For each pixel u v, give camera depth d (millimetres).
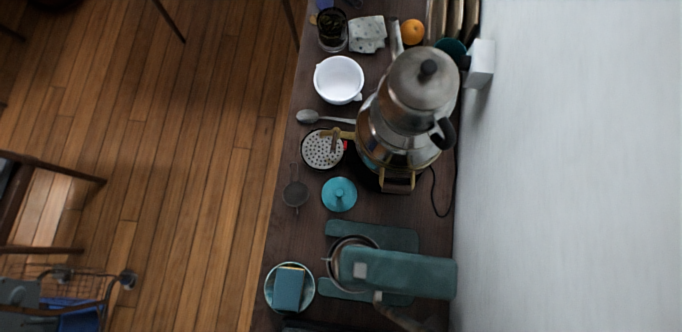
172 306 1677
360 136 693
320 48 1044
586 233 408
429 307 872
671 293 294
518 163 602
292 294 831
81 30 2035
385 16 1070
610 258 367
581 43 464
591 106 428
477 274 724
